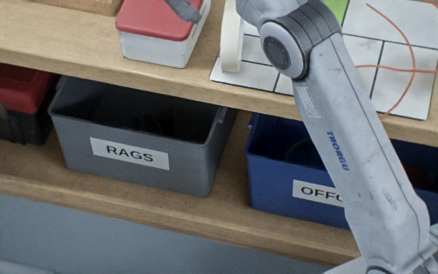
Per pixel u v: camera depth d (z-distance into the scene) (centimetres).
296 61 88.8
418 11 150.3
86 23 150.8
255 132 186.6
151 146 188.2
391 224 92.5
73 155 199.1
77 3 151.4
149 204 198.0
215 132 189.8
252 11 92.3
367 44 145.7
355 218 96.8
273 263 193.9
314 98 91.2
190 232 193.7
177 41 137.8
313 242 185.8
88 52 146.4
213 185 200.9
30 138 207.0
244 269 199.0
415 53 144.1
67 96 197.2
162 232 196.8
